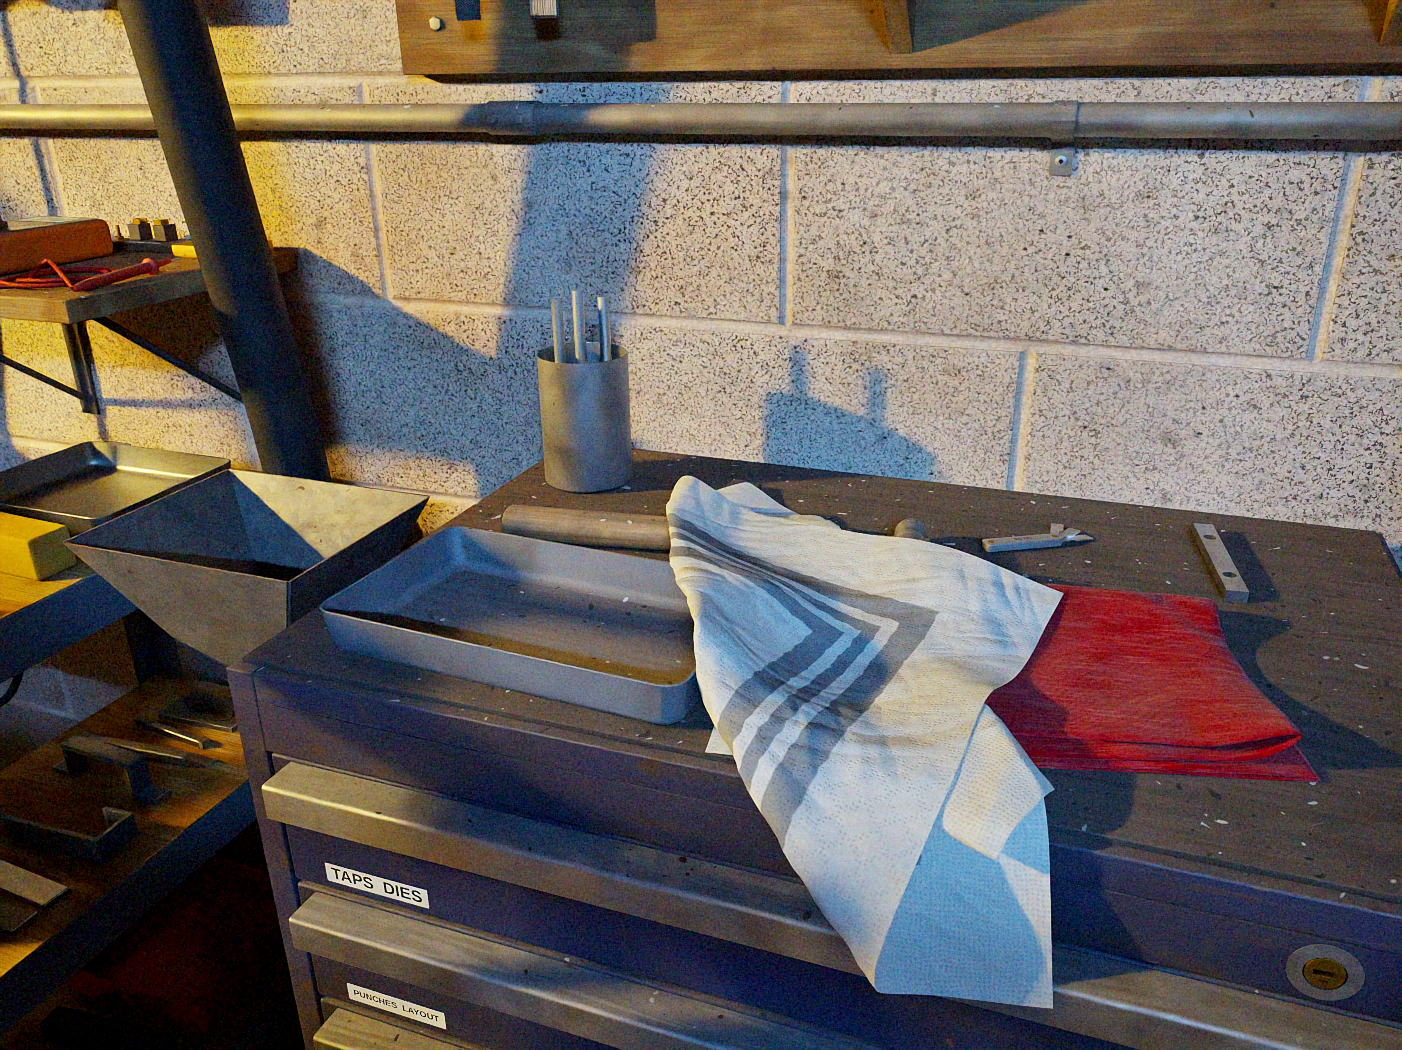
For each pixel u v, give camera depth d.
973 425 0.906
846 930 0.490
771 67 0.838
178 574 0.833
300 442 0.993
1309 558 0.759
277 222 1.077
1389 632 0.659
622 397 0.876
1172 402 0.845
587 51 0.884
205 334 1.163
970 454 0.916
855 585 0.685
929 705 0.563
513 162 0.964
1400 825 0.492
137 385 1.225
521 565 0.739
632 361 0.995
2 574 0.925
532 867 0.577
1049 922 0.489
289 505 0.994
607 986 0.618
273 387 0.961
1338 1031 0.463
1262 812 0.502
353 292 1.076
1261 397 0.821
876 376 0.920
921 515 0.840
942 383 0.902
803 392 0.948
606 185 0.941
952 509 0.851
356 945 0.656
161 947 1.292
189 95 0.834
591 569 0.717
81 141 1.124
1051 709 0.571
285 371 0.962
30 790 1.121
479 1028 0.686
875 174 0.860
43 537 0.906
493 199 0.984
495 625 0.676
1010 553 0.772
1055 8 0.757
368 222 1.040
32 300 0.859
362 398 1.120
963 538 0.798
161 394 1.218
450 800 0.617
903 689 0.586
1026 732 0.552
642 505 0.866
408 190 1.012
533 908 0.627
